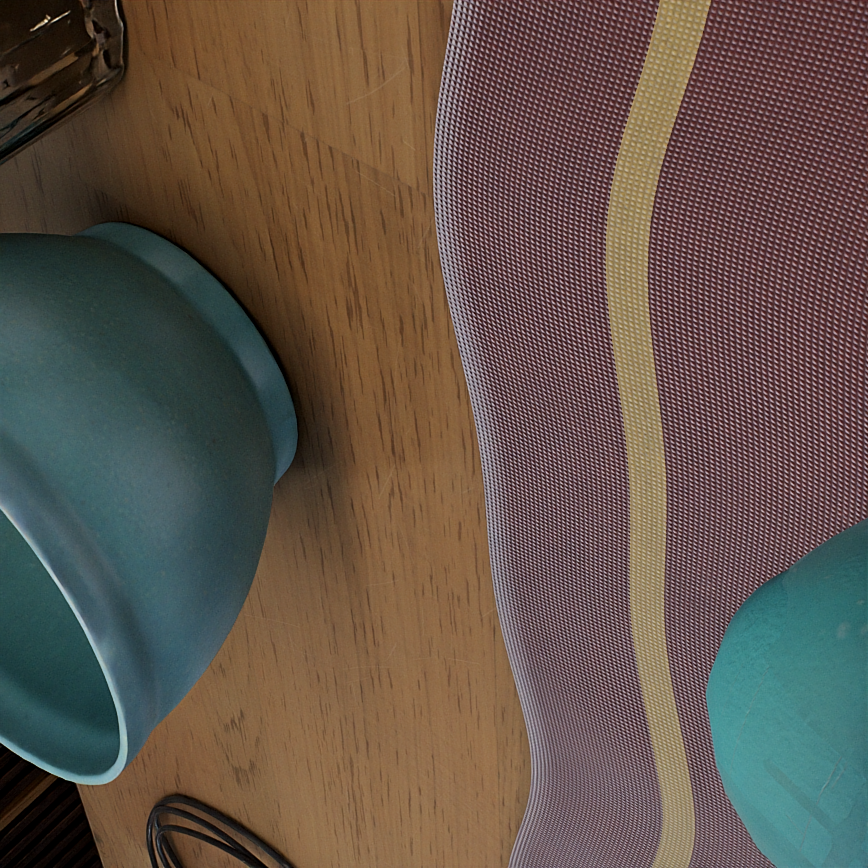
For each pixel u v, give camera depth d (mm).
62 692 589
